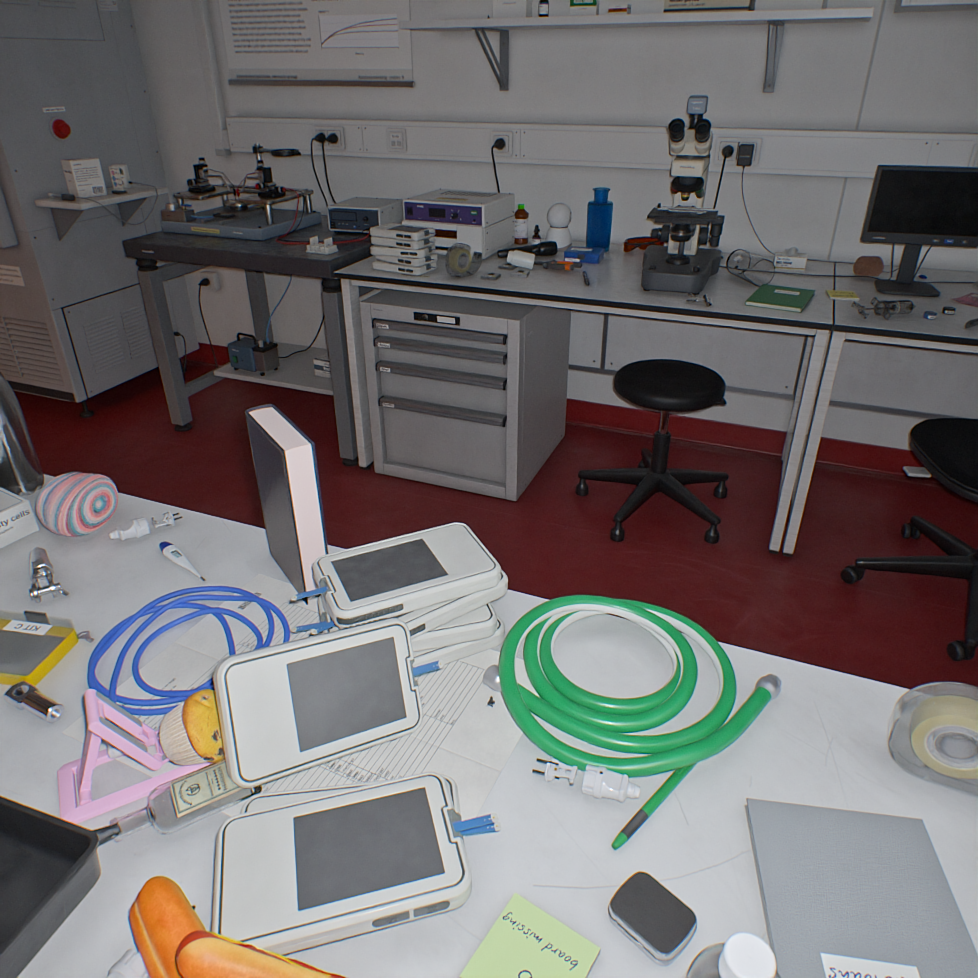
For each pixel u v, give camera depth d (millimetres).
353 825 601
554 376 2750
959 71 2170
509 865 625
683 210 2188
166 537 1062
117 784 697
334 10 2777
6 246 2787
